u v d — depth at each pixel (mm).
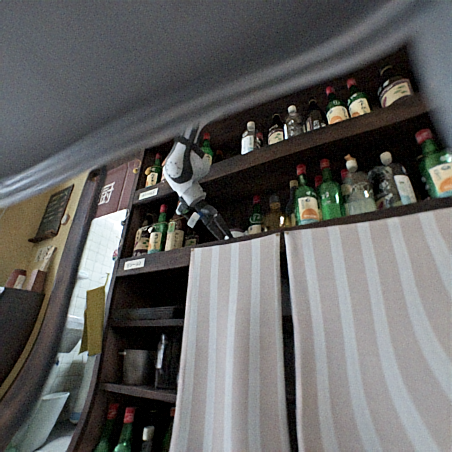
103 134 337
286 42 234
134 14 225
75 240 1980
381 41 210
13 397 1520
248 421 595
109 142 323
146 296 1216
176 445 667
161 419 981
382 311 571
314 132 880
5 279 2018
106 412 922
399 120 742
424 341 514
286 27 227
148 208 1329
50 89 292
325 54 216
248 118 1233
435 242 574
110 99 301
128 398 1012
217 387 689
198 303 827
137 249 1129
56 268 1855
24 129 348
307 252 718
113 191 1973
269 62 232
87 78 277
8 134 359
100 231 2911
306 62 223
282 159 921
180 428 682
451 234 570
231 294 774
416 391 499
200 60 257
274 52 236
